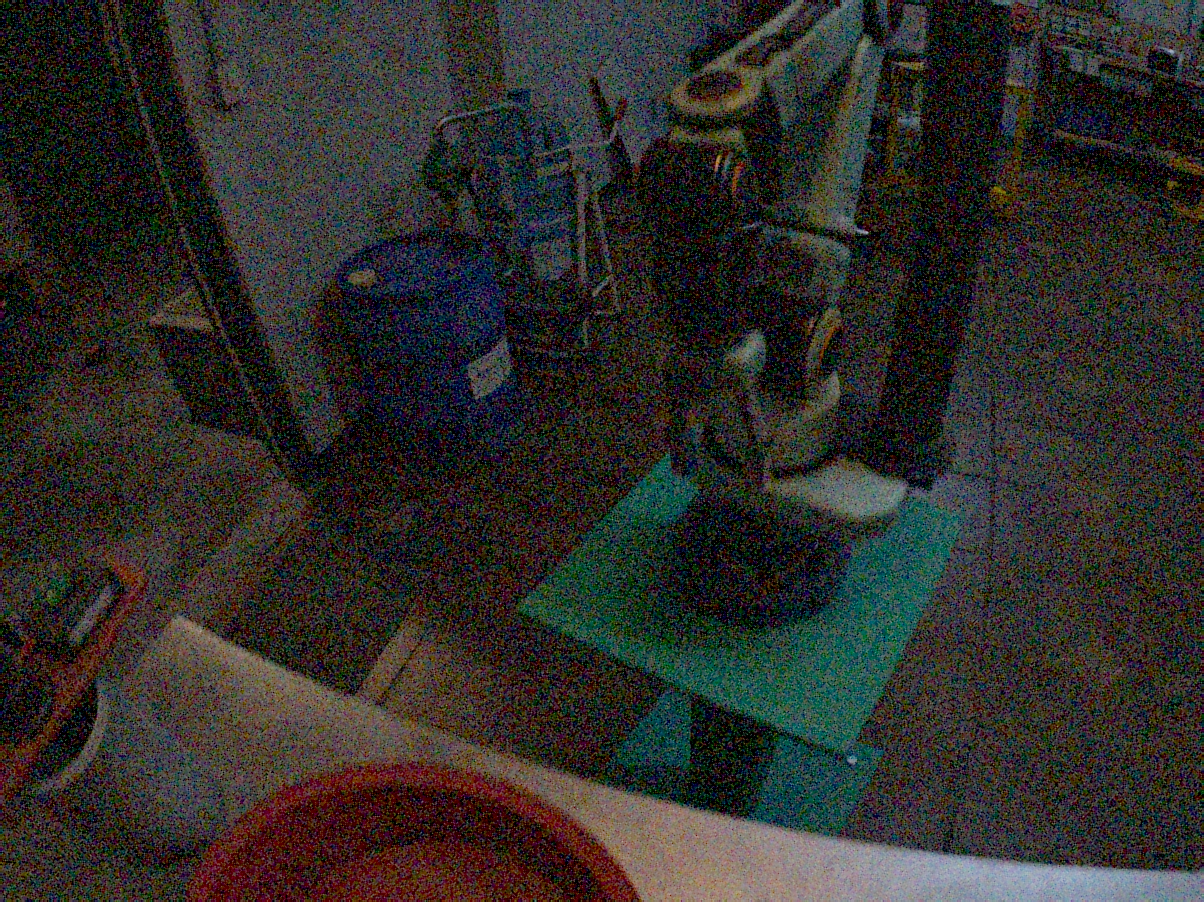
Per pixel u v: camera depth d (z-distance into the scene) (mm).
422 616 1659
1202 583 1495
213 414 2265
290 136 1582
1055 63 3409
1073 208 3346
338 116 1713
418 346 1726
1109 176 3804
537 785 497
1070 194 3516
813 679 633
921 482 569
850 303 2613
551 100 2468
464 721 1437
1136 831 1048
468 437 1951
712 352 401
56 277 3394
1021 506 1782
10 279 3099
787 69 369
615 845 456
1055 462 1898
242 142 1449
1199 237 3120
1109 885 367
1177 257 2914
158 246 3761
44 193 3440
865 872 419
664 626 694
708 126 351
